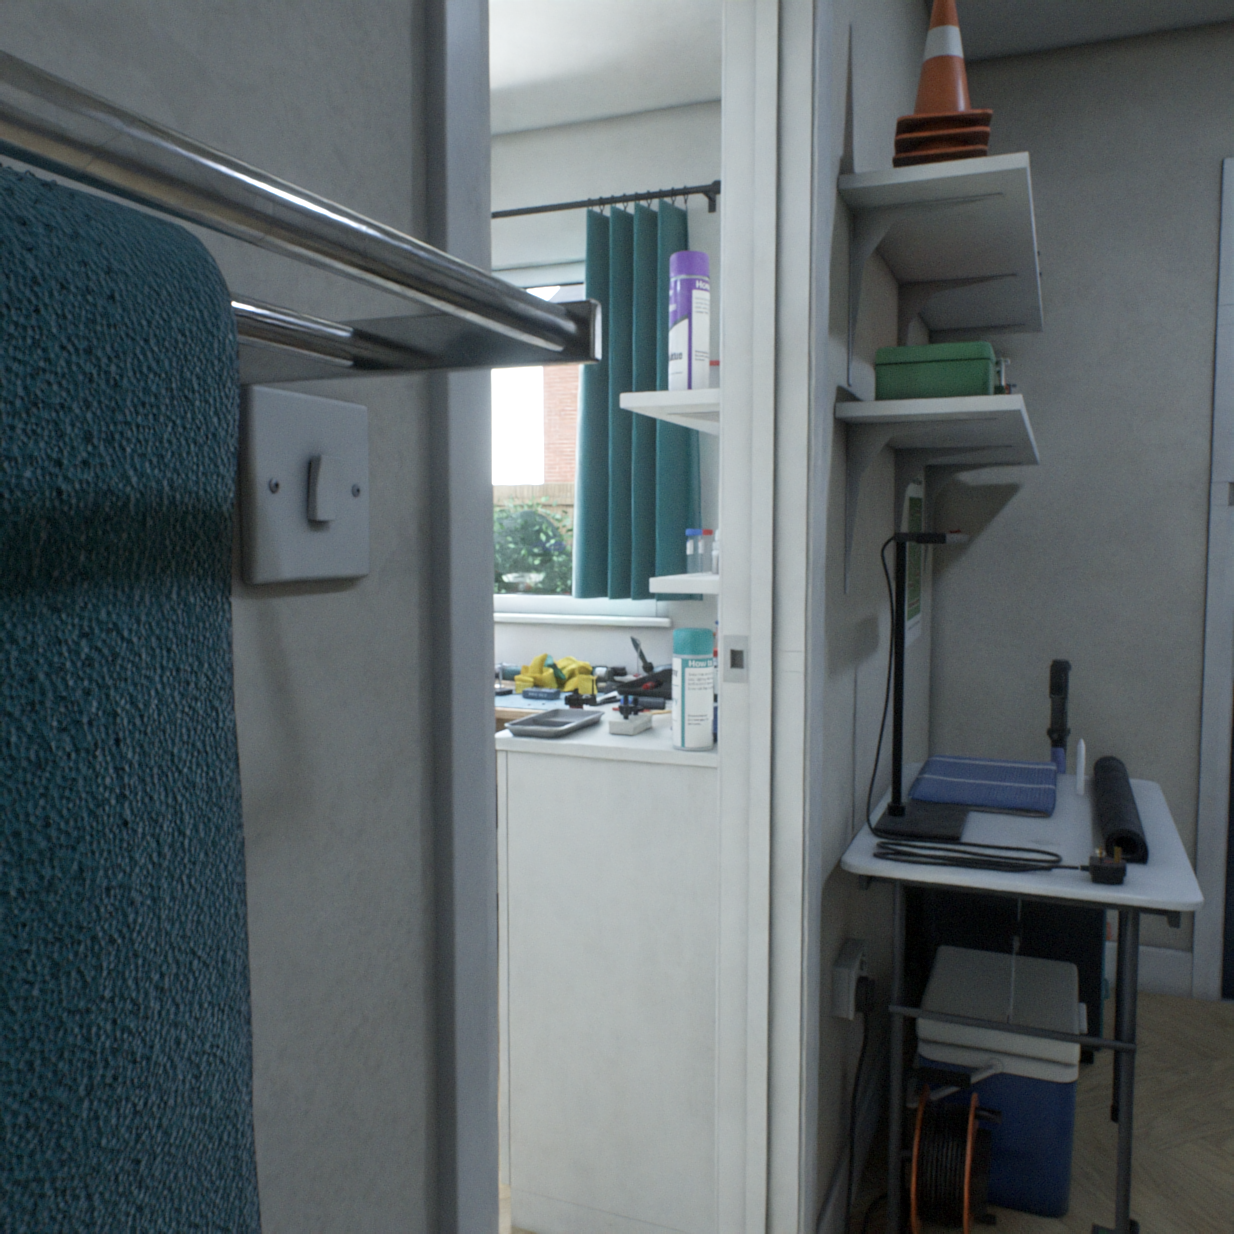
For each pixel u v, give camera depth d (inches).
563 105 125.38
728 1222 64.18
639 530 124.70
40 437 10.30
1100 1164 81.90
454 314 12.47
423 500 23.87
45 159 7.35
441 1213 25.30
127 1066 11.37
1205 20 104.66
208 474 12.30
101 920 11.00
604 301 127.11
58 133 7.25
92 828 10.88
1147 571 110.57
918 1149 69.26
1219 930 109.96
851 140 68.72
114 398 11.05
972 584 117.05
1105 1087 93.31
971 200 66.43
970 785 82.16
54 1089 10.63
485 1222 26.34
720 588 62.07
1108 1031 103.83
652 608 133.25
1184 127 106.77
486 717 25.76
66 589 10.62
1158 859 66.05
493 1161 26.85
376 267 10.68
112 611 11.10
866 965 72.58
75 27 15.25
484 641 25.53
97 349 10.85
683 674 67.11
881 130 79.32
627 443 126.94
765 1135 62.45
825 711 65.90
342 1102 21.71
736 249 60.20
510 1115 74.01
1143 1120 88.05
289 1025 20.13
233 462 12.67
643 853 69.02
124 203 16.12
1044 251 112.24
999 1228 74.34
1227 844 109.94
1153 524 110.08
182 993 12.08
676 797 67.93
